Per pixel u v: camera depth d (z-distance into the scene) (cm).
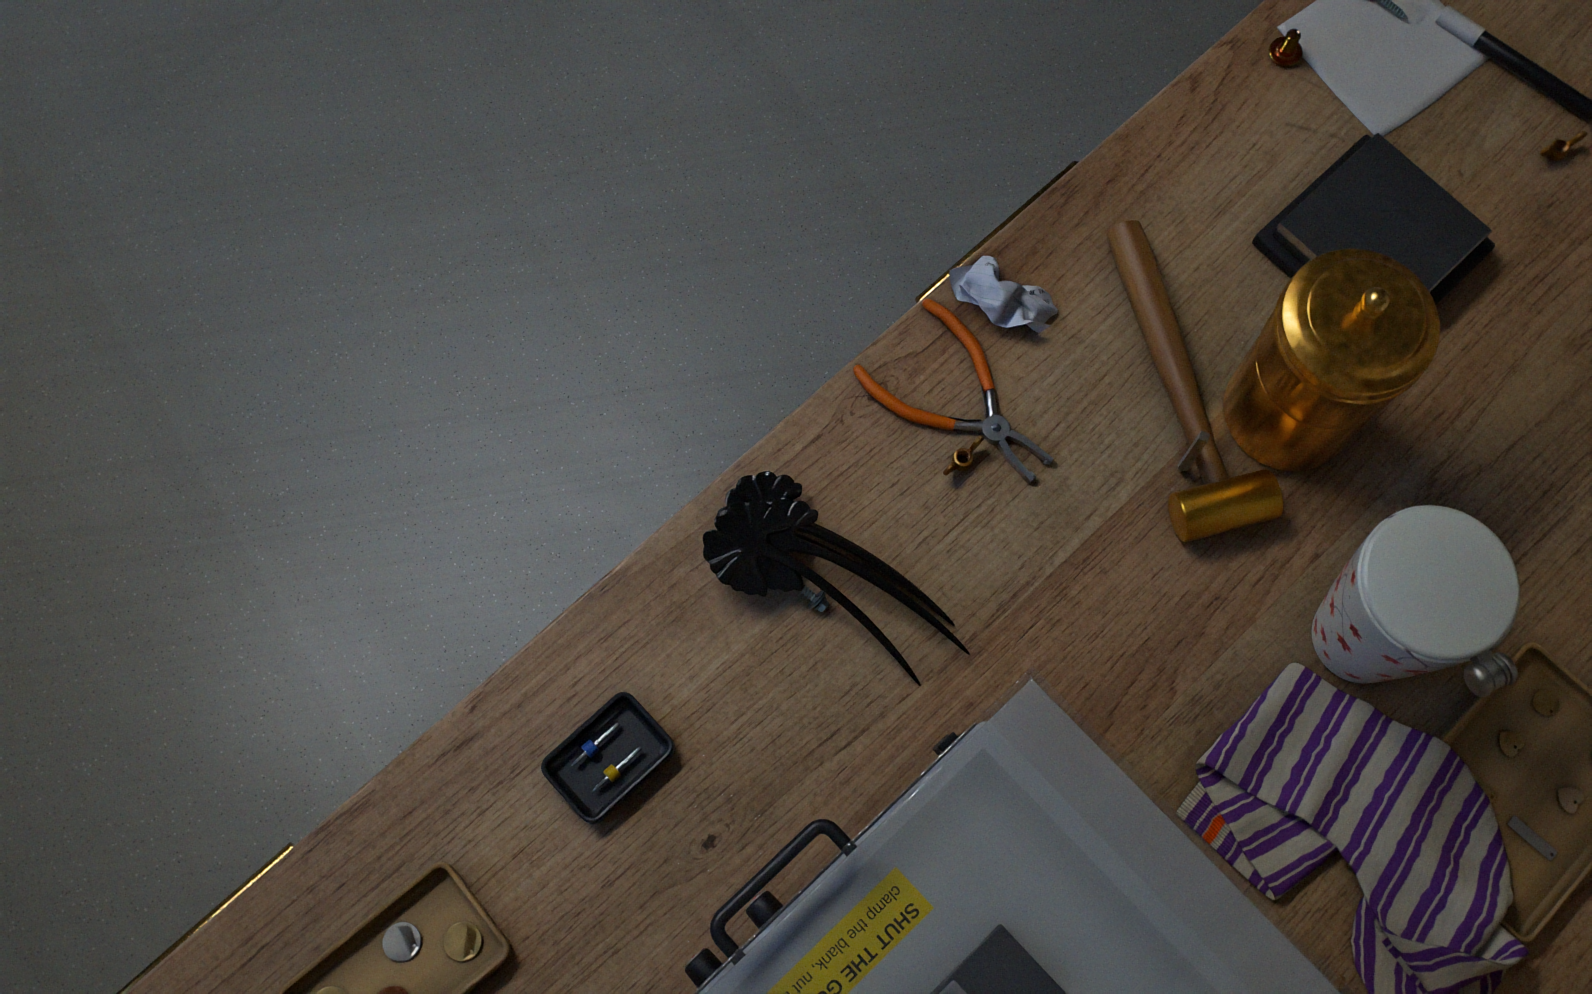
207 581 191.8
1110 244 106.0
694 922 93.5
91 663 188.5
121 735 185.9
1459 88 111.7
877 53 215.9
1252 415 99.0
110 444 197.0
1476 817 95.4
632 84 213.8
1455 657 85.2
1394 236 104.6
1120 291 106.5
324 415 198.6
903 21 217.5
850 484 102.0
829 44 216.2
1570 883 94.0
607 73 214.3
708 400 200.0
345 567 192.6
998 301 103.5
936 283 117.3
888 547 100.8
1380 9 113.5
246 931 92.9
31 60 213.6
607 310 203.6
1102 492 102.1
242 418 198.3
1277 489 99.0
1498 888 93.2
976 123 212.8
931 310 105.1
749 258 206.1
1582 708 97.9
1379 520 101.8
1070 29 217.5
